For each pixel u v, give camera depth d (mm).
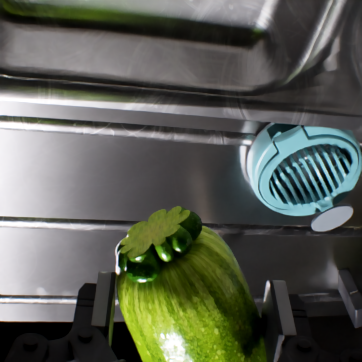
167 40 428
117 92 413
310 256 728
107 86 408
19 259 635
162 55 423
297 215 654
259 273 728
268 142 575
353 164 613
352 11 407
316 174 643
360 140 625
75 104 412
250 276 728
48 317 703
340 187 621
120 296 270
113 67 410
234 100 435
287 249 711
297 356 244
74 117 539
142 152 579
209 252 263
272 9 430
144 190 609
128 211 623
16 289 663
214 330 266
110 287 274
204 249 263
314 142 582
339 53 427
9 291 663
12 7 393
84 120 543
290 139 574
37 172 568
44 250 634
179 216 265
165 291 256
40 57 397
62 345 248
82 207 607
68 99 408
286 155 586
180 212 268
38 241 624
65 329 2177
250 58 442
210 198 634
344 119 466
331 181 623
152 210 628
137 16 416
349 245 731
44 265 648
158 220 273
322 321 2143
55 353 244
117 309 718
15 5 393
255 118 449
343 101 455
